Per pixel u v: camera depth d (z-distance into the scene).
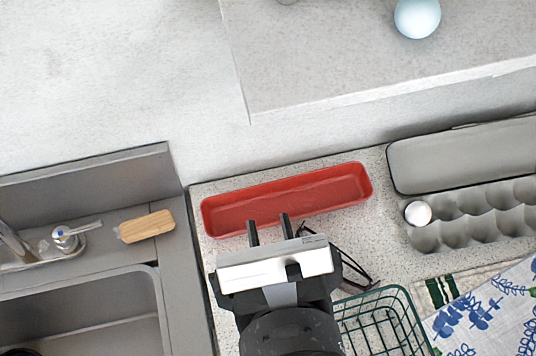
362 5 0.655
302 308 0.521
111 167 1.025
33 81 0.845
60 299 1.122
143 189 1.108
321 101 0.601
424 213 1.056
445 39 0.627
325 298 0.546
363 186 1.137
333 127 1.110
